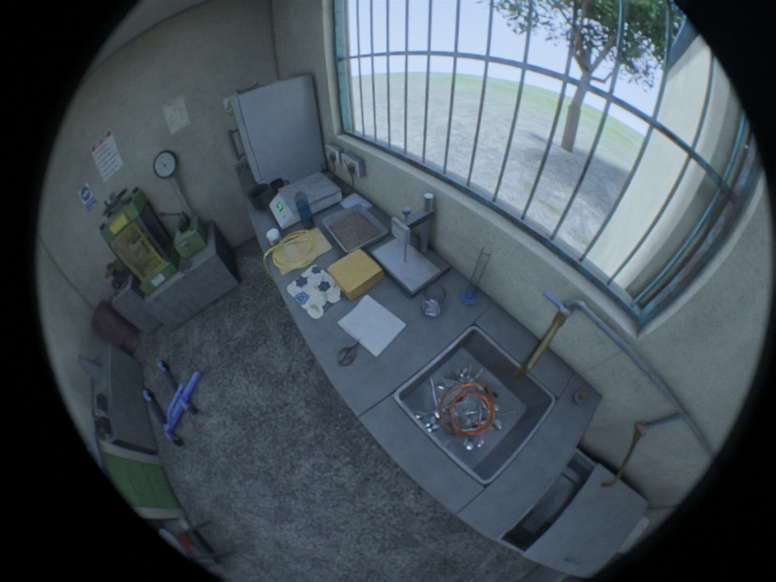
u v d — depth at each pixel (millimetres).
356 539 594
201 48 734
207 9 480
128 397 621
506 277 711
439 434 649
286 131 1099
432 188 787
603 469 422
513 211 661
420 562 464
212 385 1182
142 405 750
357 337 710
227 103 1260
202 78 938
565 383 575
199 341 1406
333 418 1185
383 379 626
